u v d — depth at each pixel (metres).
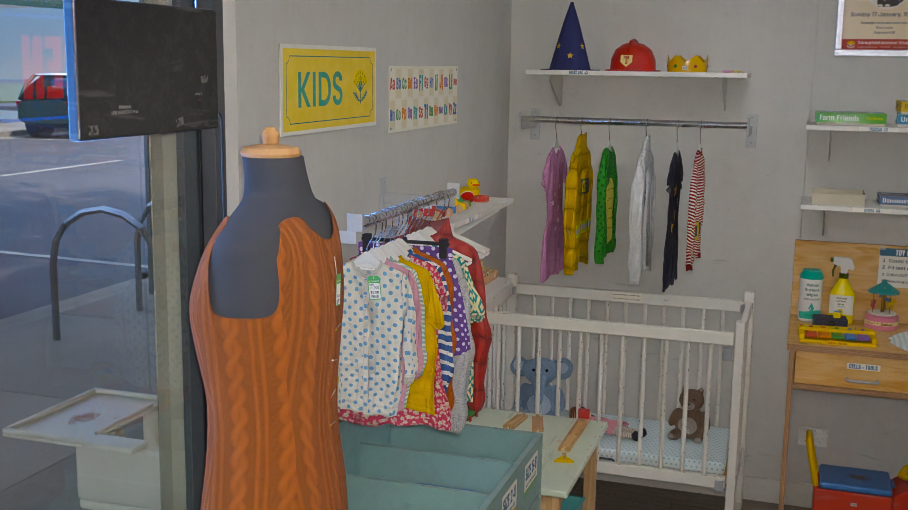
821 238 4.287
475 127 4.149
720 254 4.418
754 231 4.362
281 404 1.912
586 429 3.849
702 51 4.312
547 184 4.158
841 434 4.386
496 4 4.303
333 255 2.009
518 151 4.609
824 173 4.244
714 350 4.489
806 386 3.914
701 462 3.998
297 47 2.670
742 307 4.247
